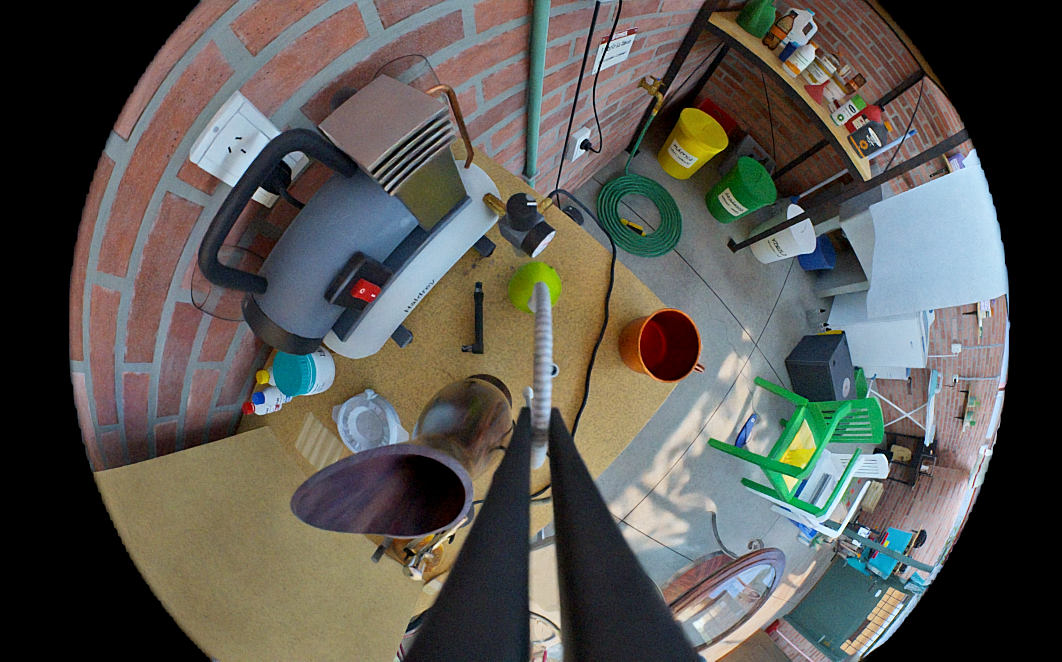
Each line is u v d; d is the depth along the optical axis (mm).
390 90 127
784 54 373
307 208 146
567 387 369
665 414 1242
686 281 1301
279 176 154
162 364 117
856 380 1211
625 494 1200
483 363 365
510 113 442
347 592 202
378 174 132
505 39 261
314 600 150
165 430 123
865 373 1232
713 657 1073
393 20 136
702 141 985
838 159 808
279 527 204
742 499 1234
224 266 96
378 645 148
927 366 665
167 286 103
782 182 1334
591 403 370
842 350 960
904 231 193
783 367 1313
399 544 303
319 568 203
